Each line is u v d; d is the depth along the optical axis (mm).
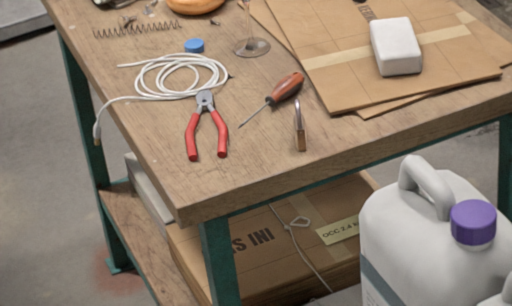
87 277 2607
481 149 2839
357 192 2248
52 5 1975
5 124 3141
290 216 2211
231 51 1792
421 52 1714
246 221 2212
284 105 1660
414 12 1809
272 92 1654
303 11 1844
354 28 1787
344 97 1639
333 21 1810
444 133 1622
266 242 2158
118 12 1929
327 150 1564
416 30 1765
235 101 1680
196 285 2105
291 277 2075
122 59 1806
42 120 3138
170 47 1820
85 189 2871
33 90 3265
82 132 2390
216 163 1566
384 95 1634
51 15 1996
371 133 1585
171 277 2231
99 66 1797
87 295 2559
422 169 1152
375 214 1174
